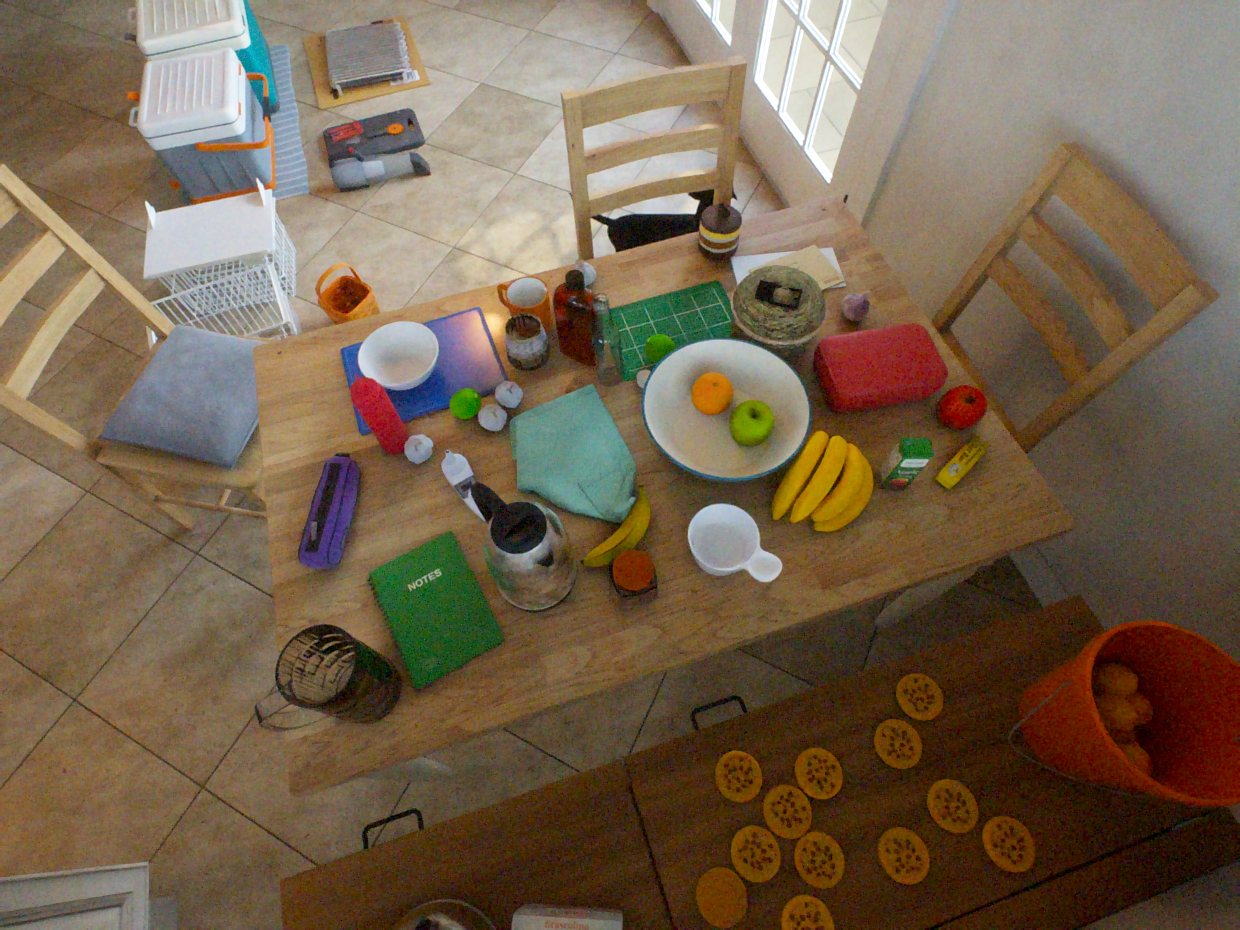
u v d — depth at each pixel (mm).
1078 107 1299
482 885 1127
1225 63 1046
